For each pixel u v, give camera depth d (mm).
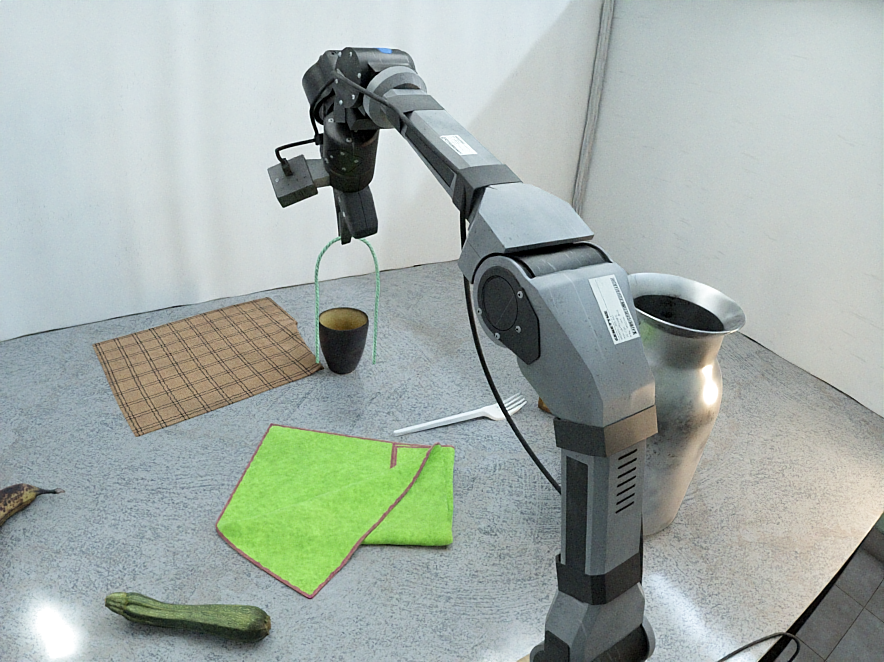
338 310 990
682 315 694
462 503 742
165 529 642
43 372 882
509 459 828
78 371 899
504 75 1314
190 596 565
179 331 1048
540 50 1337
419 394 951
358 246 1315
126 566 583
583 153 1552
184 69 938
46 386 849
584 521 359
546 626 391
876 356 997
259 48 998
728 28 1119
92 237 980
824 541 701
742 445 894
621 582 371
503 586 628
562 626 381
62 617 505
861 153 942
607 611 374
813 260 1082
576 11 1336
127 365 931
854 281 1014
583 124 1523
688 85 1245
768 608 603
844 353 1060
